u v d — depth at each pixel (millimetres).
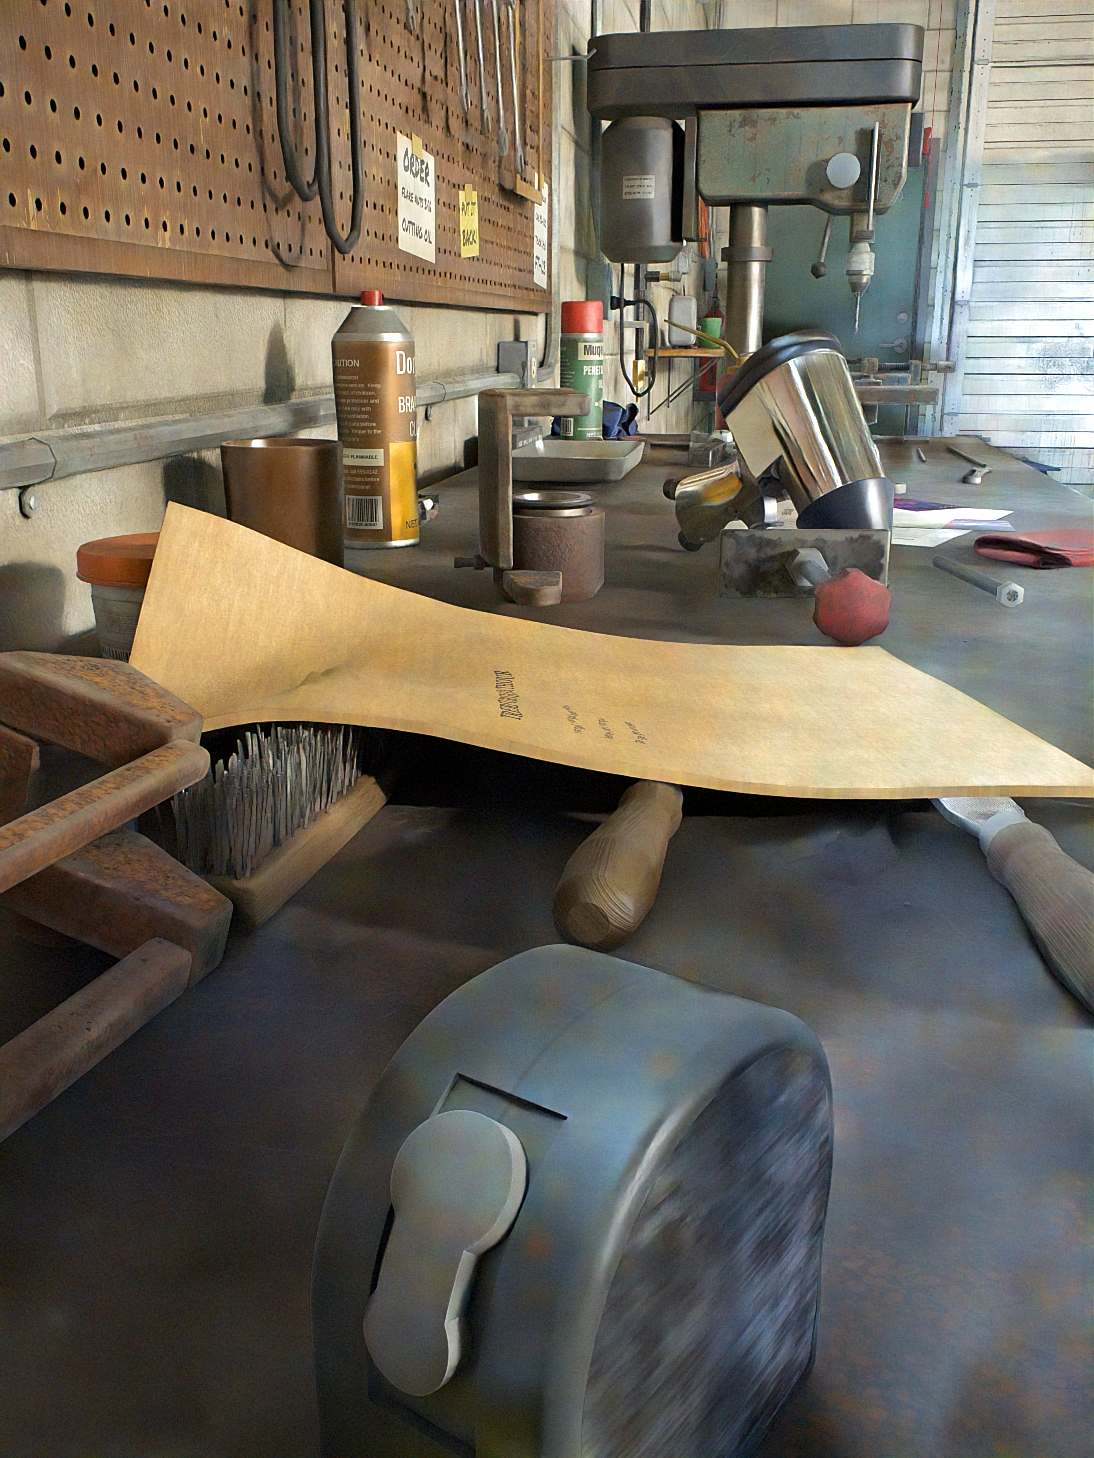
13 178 679
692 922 398
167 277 854
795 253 7880
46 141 707
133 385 868
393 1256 164
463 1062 178
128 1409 218
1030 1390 223
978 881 428
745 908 408
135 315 866
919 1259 254
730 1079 175
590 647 669
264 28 990
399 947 382
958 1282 248
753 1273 191
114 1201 270
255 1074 316
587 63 2505
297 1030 336
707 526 1035
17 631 748
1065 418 7687
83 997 319
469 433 1824
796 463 902
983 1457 209
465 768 539
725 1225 180
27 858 267
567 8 2443
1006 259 7547
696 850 453
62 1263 252
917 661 714
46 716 344
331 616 662
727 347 2154
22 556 750
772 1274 197
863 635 741
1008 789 463
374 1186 172
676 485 1063
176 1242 258
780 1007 348
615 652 667
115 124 779
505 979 192
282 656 630
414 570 990
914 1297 244
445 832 470
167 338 913
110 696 341
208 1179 277
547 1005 185
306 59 1078
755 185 2504
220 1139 291
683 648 705
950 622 810
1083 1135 292
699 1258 175
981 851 452
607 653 661
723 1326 185
